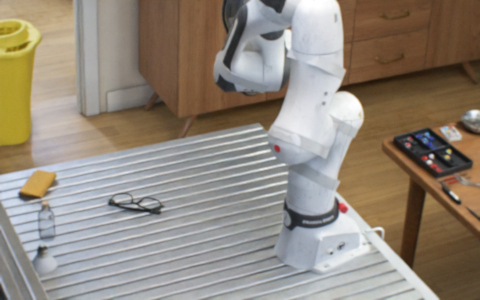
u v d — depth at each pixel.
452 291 3.679
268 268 2.459
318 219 2.404
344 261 2.475
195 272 2.435
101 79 4.574
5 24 4.326
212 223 2.602
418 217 3.154
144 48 4.498
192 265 2.459
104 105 4.645
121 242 2.521
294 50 2.236
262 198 2.712
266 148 2.910
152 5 4.311
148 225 2.596
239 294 2.373
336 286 2.415
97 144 4.426
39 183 2.697
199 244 2.527
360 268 2.478
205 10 4.098
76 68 4.548
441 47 4.729
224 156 2.866
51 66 5.011
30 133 4.436
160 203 2.640
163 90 4.385
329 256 2.471
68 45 5.207
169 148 2.899
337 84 2.259
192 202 2.675
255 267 2.459
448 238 3.948
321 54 2.212
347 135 2.348
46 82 4.873
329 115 2.303
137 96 4.687
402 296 2.385
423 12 4.583
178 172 2.791
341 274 2.460
